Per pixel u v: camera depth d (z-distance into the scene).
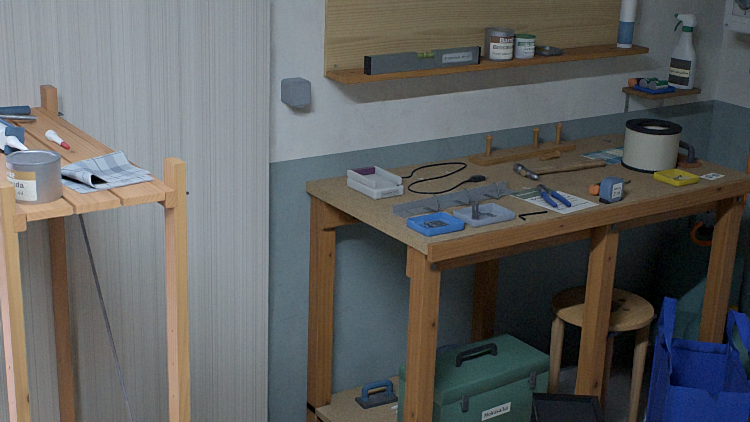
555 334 3.564
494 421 3.237
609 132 3.842
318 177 3.205
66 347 2.780
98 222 2.792
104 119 2.723
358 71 3.106
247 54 2.894
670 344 3.201
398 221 2.880
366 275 3.410
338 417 3.312
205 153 2.907
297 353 3.345
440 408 3.091
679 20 3.882
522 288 3.818
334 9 3.054
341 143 3.217
